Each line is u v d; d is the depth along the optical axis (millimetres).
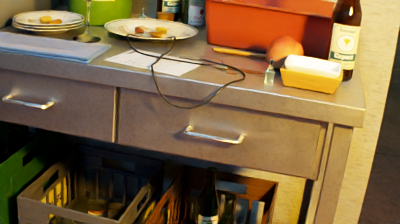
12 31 1371
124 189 1820
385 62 1606
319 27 1306
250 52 1370
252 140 1145
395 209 2464
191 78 1114
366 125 1683
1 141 1630
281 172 1153
